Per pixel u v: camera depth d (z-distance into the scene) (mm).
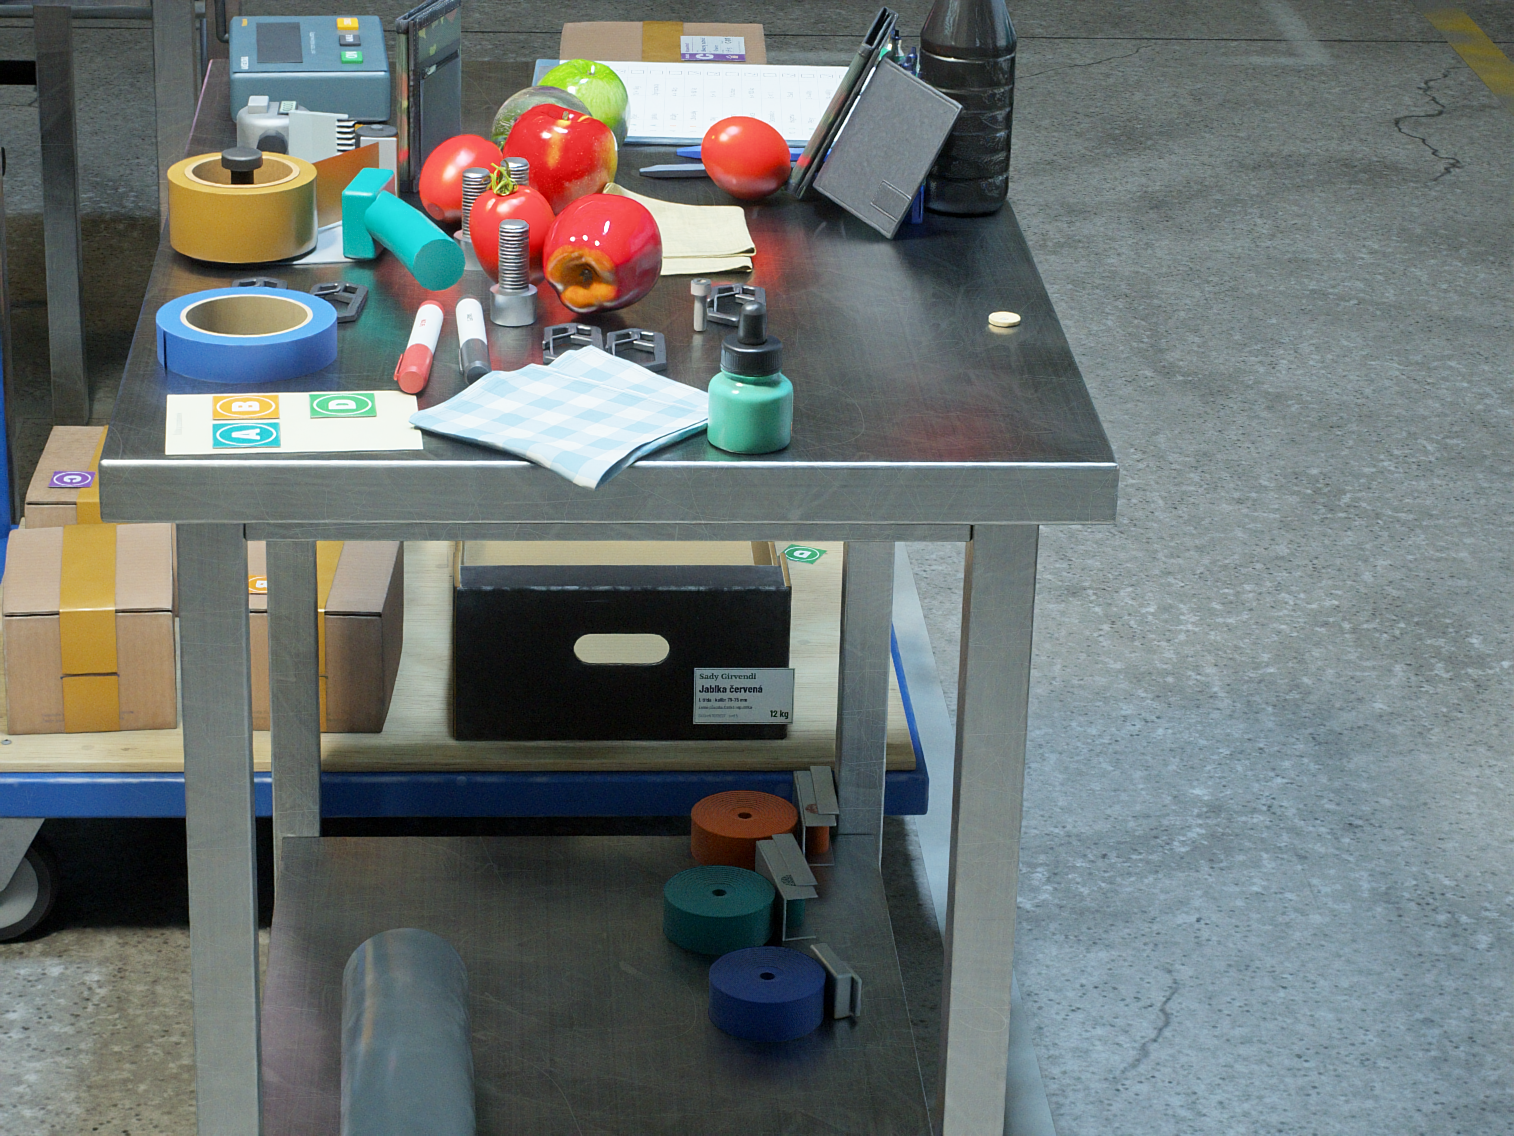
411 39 2649
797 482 2221
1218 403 4854
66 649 3336
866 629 3159
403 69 2658
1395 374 4975
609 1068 2857
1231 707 3986
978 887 2378
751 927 3027
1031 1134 3175
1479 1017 3383
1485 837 3717
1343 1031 3353
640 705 3372
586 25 4476
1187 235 5514
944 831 3696
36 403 4736
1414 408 4856
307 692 3151
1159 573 4322
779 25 6577
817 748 3382
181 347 2322
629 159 2785
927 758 3849
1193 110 6141
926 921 3524
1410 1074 3286
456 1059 2704
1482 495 4577
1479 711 3993
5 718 3395
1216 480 4599
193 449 2209
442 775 3338
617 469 2200
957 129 2648
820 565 3777
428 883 3128
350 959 2854
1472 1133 3197
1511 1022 3376
